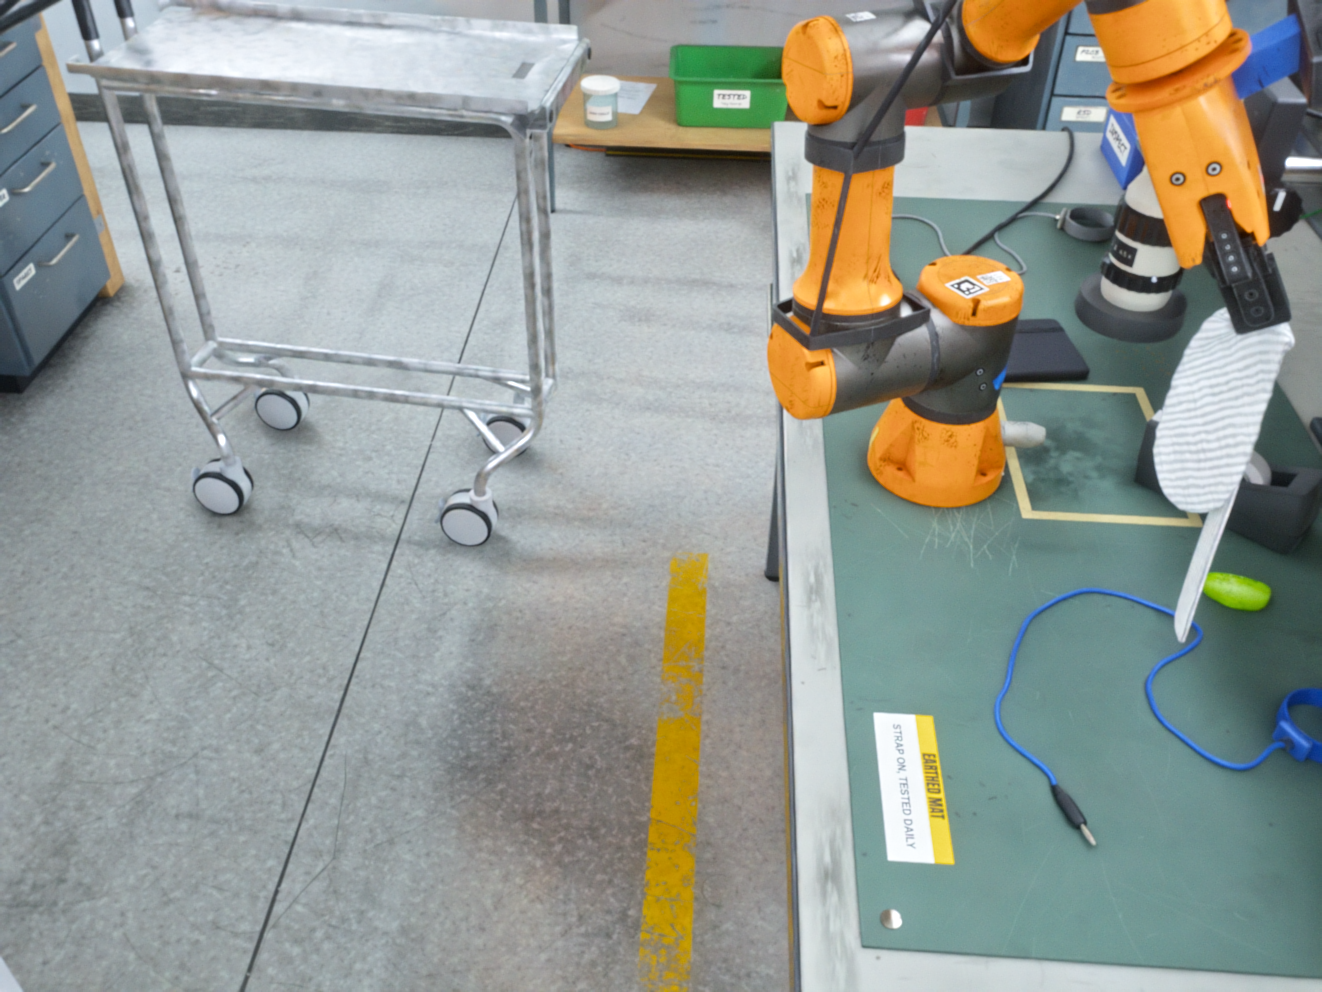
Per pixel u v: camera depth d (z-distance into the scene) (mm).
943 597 1022
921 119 3387
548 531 2439
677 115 3428
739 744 2026
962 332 1014
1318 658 973
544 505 2502
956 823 847
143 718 2055
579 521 2464
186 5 2149
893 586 1032
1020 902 799
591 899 1798
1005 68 891
